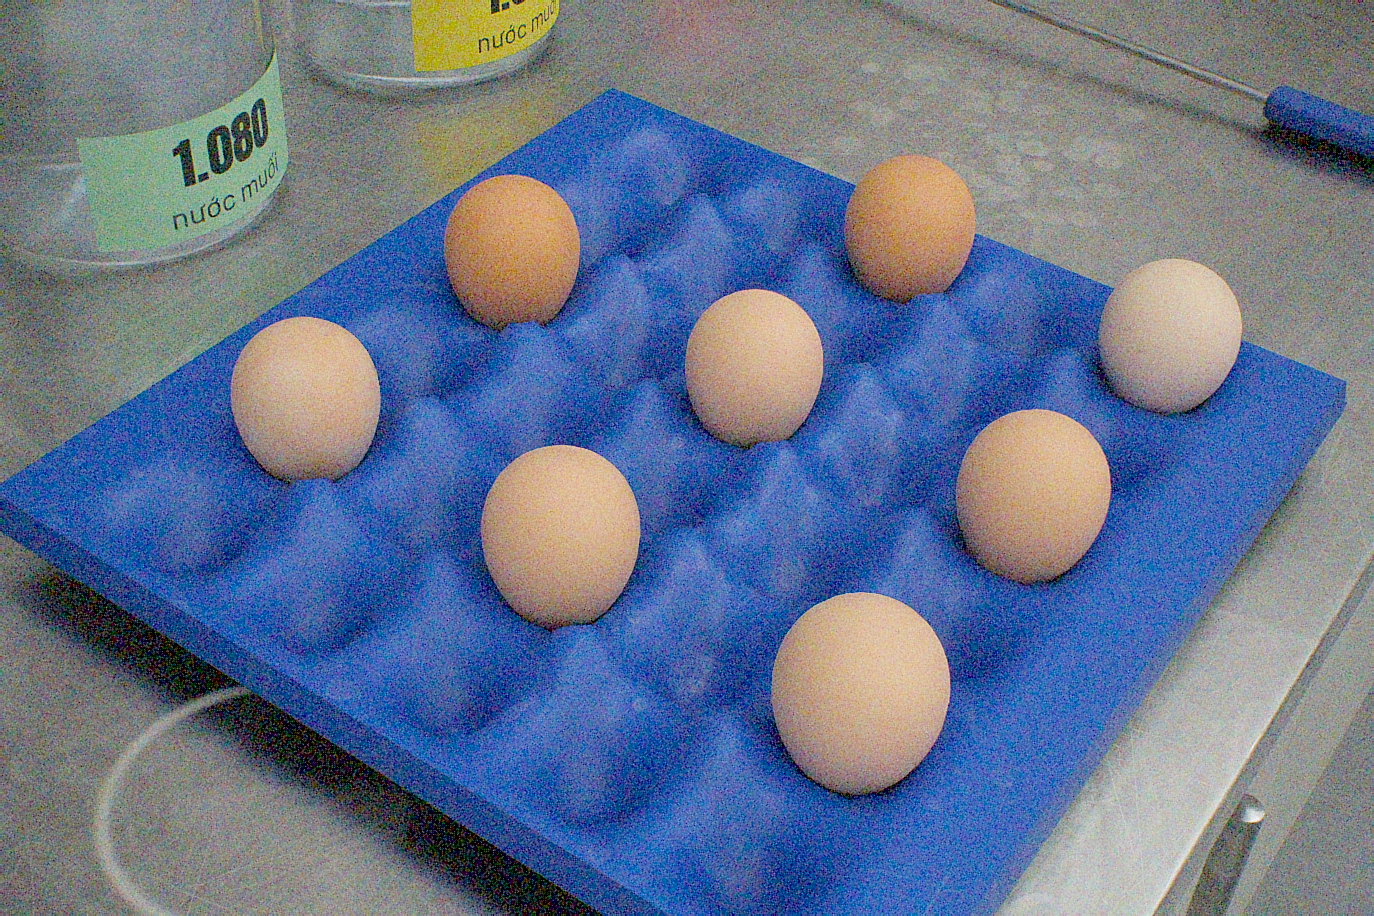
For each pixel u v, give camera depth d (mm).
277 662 477
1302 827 1628
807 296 618
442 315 600
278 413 519
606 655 482
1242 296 667
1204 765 498
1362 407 620
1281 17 836
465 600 500
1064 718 473
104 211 628
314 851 465
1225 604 546
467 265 584
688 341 560
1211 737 506
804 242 667
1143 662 490
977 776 458
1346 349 645
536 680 481
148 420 548
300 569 517
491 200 581
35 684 503
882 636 441
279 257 661
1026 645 495
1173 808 487
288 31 788
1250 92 762
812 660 442
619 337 608
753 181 669
